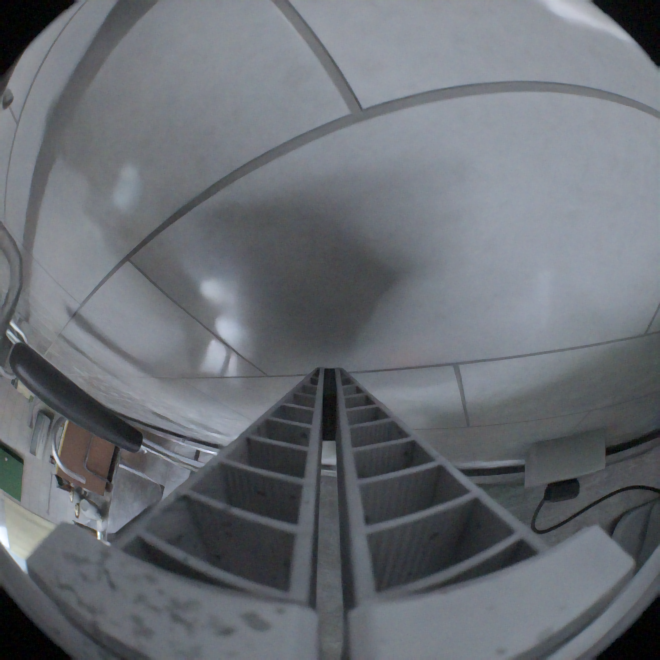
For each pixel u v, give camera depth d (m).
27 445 1.024
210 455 0.683
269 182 0.061
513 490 0.345
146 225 0.076
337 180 0.058
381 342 0.111
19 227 0.076
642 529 0.112
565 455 0.184
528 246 0.060
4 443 0.789
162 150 0.053
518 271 0.068
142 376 0.244
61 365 0.456
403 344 0.109
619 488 0.221
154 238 0.081
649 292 0.051
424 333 0.101
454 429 0.194
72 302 0.139
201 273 0.094
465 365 0.114
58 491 1.160
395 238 0.069
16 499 0.641
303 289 0.093
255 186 0.062
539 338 0.089
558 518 0.270
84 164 0.053
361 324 0.103
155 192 0.065
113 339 0.176
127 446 0.142
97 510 0.751
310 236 0.074
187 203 0.068
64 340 0.237
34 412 1.180
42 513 0.892
